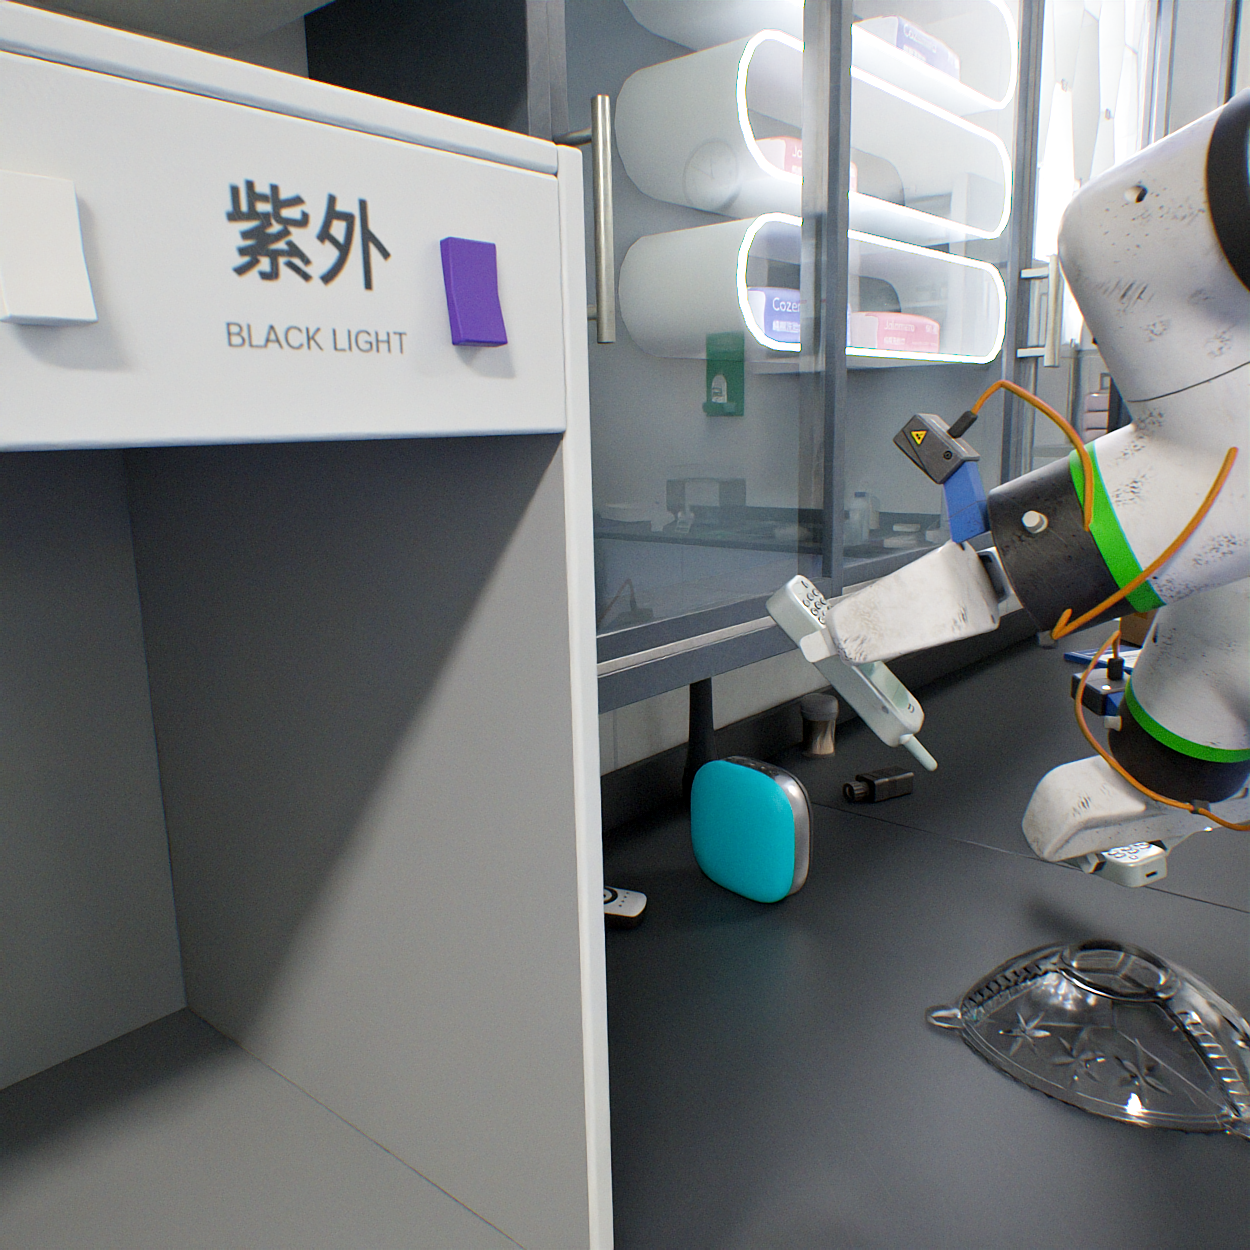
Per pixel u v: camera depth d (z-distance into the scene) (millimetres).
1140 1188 605
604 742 1153
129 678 703
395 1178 584
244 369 313
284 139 315
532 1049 502
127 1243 541
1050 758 1356
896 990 818
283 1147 611
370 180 339
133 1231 549
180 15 679
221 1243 540
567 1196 503
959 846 1087
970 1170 622
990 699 1640
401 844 547
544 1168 511
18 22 258
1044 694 1662
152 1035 727
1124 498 560
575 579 434
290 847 624
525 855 482
